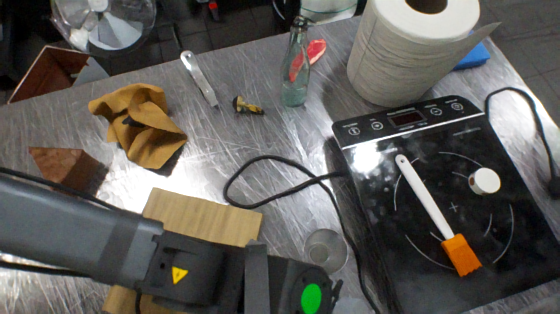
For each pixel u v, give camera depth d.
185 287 0.259
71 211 0.233
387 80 0.565
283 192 0.558
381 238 0.474
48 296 0.494
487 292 0.443
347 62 0.685
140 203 0.557
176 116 0.629
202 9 1.910
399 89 0.579
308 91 0.654
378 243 0.472
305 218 0.548
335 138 0.561
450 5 0.487
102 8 1.370
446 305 0.437
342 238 0.465
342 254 0.475
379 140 0.541
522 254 0.465
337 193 0.566
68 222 0.230
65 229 0.228
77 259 0.229
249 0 1.942
